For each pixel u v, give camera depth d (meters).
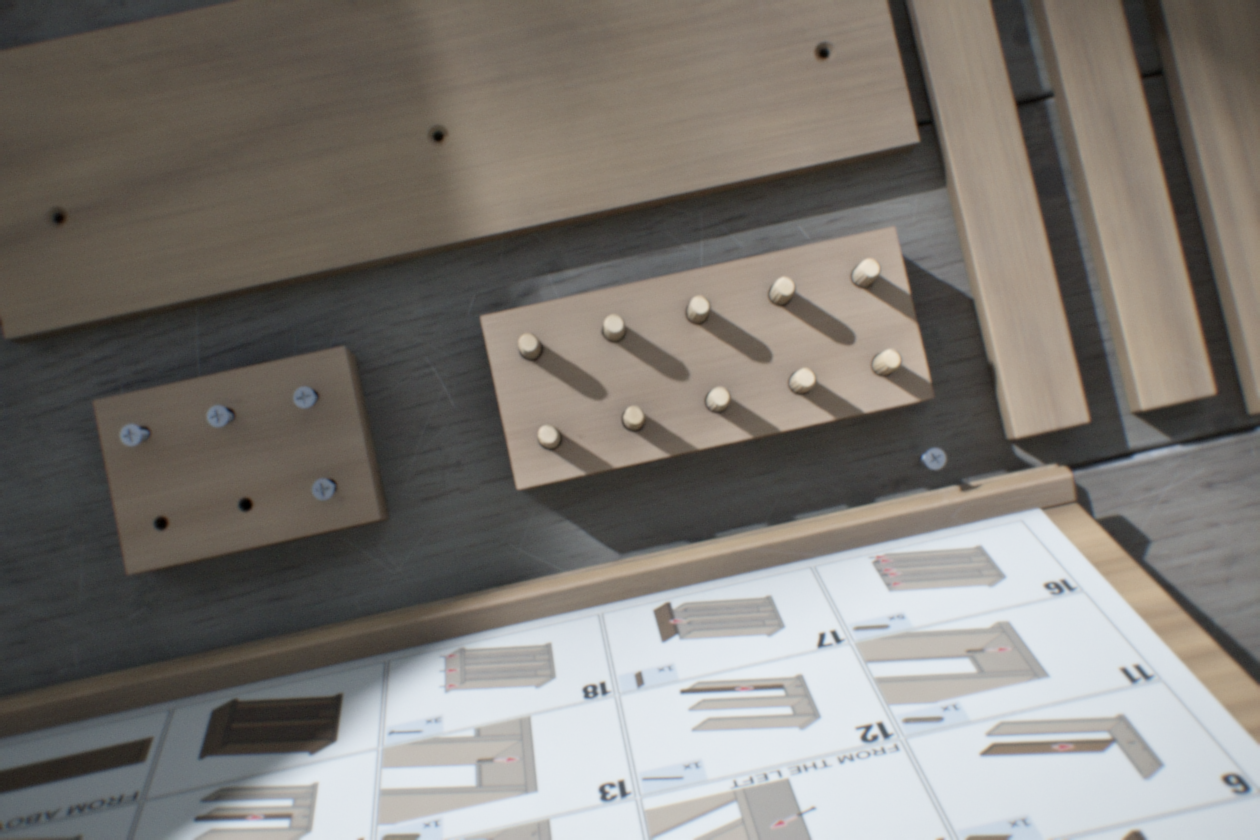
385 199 0.661
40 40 0.681
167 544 0.636
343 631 0.637
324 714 0.600
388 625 0.635
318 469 0.639
